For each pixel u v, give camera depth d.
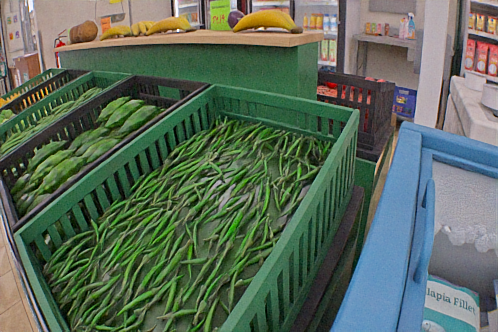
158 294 0.344
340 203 0.513
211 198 0.497
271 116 0.739
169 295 0.339
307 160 0.531
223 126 0.680
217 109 0.746
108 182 0.507
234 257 0.391
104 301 0.343
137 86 0.962
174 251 0.401
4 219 0.664
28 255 0.330
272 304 0.309
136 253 0.401
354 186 0.618
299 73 0.665
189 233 0.426
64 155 0.639
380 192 1.069
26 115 0.937
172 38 0.825
